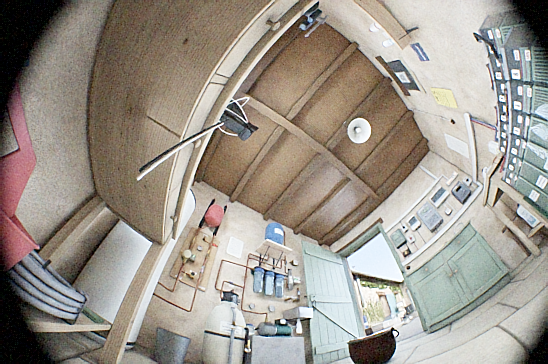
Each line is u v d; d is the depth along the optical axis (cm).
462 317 43.8
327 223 290.7
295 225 290.5
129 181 40.5
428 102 112.8
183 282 110.6
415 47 61.0
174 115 30.7
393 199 247.4
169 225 63.5
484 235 75.9
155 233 57.4
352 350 65.2
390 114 177.5
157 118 30.2
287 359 78.4
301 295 190.7
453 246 93.4
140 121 29.4
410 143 200.5
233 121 65.6
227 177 231.5
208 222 174.9
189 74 25.3
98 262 37.2
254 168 214.0
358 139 165.5
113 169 36.7
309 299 167.8
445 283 80.8
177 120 31.6
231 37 21.4
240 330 85.1
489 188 54.8
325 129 195.4
